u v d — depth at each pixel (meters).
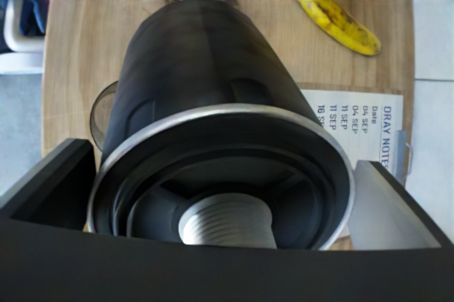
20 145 1.064
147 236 0.105
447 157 0.488
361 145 0.491
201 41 0.115
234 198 0.096
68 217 0.086
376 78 0.493
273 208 0.101
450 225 0.479
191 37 0.119
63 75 0.319
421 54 0.522
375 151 0.507
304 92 0.434
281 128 0.085
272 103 0.088
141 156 0.084
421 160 0.538
